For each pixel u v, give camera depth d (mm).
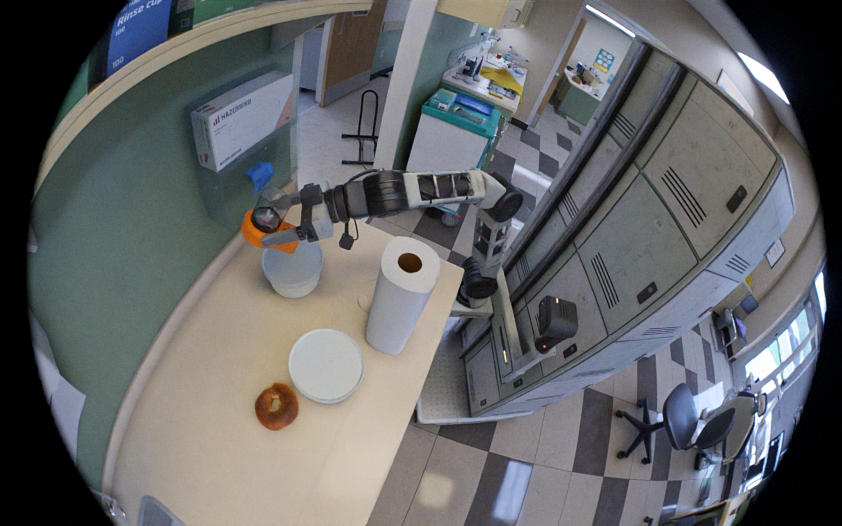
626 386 1871
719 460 1463
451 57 1839
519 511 1224
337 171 2395
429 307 797
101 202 242
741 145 261
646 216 543
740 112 238
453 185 597
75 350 205
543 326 651
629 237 595
